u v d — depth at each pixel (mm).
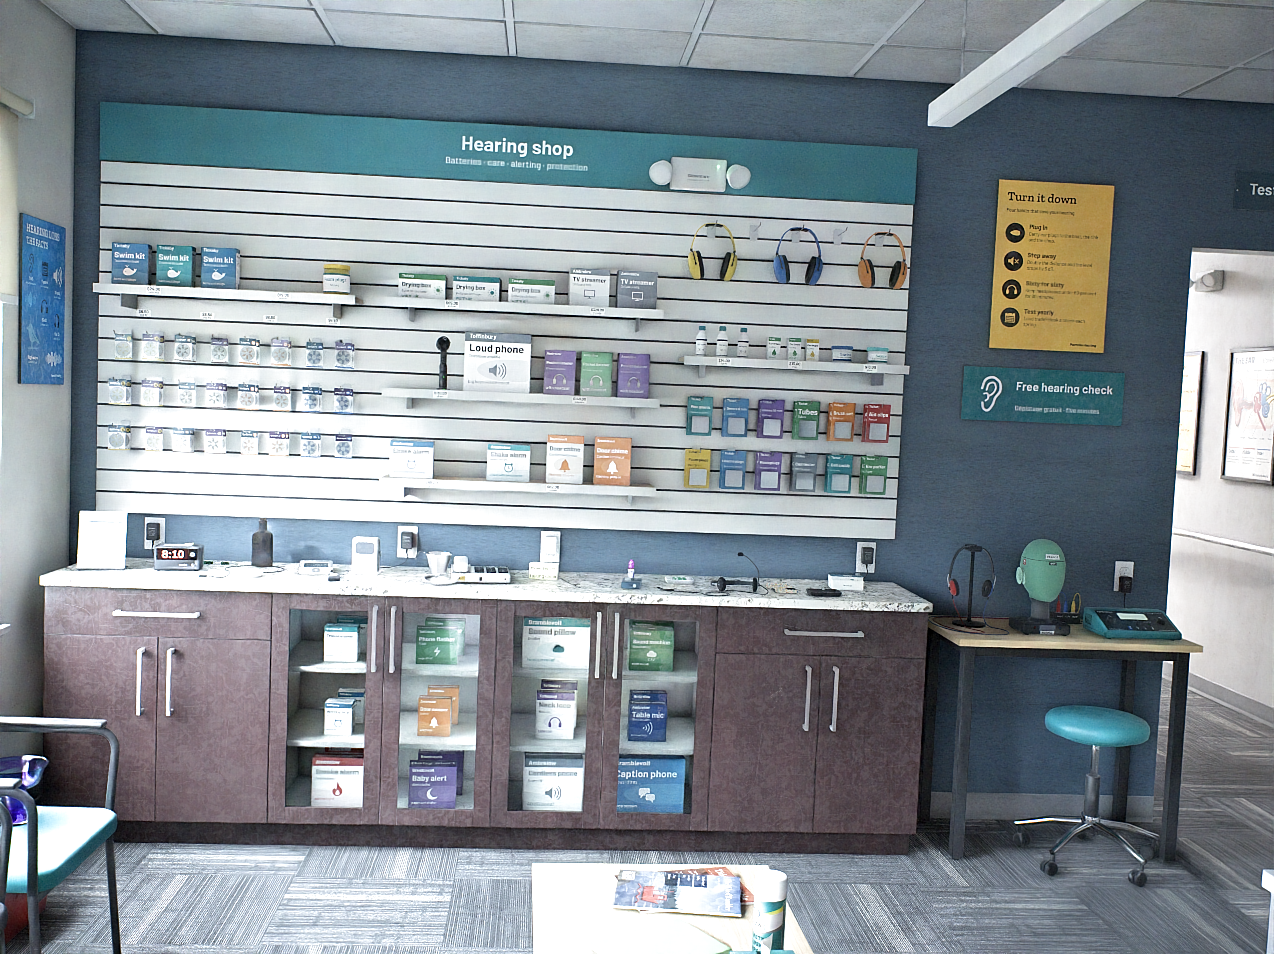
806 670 4243
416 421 4550
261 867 4032
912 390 4695
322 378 4517
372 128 4465
